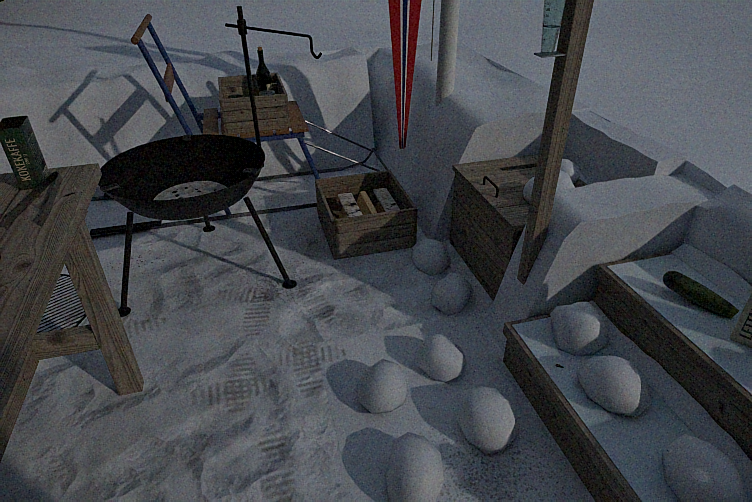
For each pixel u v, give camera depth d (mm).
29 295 887
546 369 1479
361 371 1707
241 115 2329
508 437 1414
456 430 1508
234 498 1341
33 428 1534
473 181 2025
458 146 2225
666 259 1634
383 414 1560
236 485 1372
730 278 1499
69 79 2775
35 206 1161
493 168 2124
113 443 1487
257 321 1925
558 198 1643
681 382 1374
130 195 1958
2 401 722
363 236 2232
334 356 1767
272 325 1904
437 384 1656
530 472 1392
